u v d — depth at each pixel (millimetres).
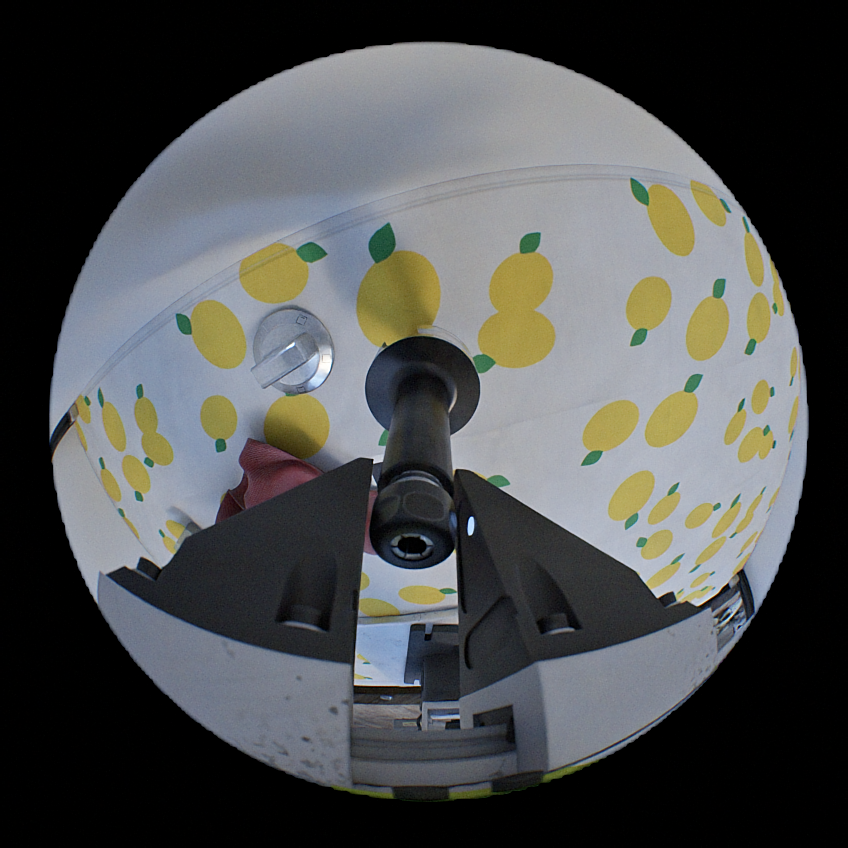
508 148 101
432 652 347
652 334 189
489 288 181
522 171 147
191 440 233
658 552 298
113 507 285
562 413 218
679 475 246
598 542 282
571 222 160
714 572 344
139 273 77
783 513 246
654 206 147
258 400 216
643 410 216
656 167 122
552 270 175
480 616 59
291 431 227
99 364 178
